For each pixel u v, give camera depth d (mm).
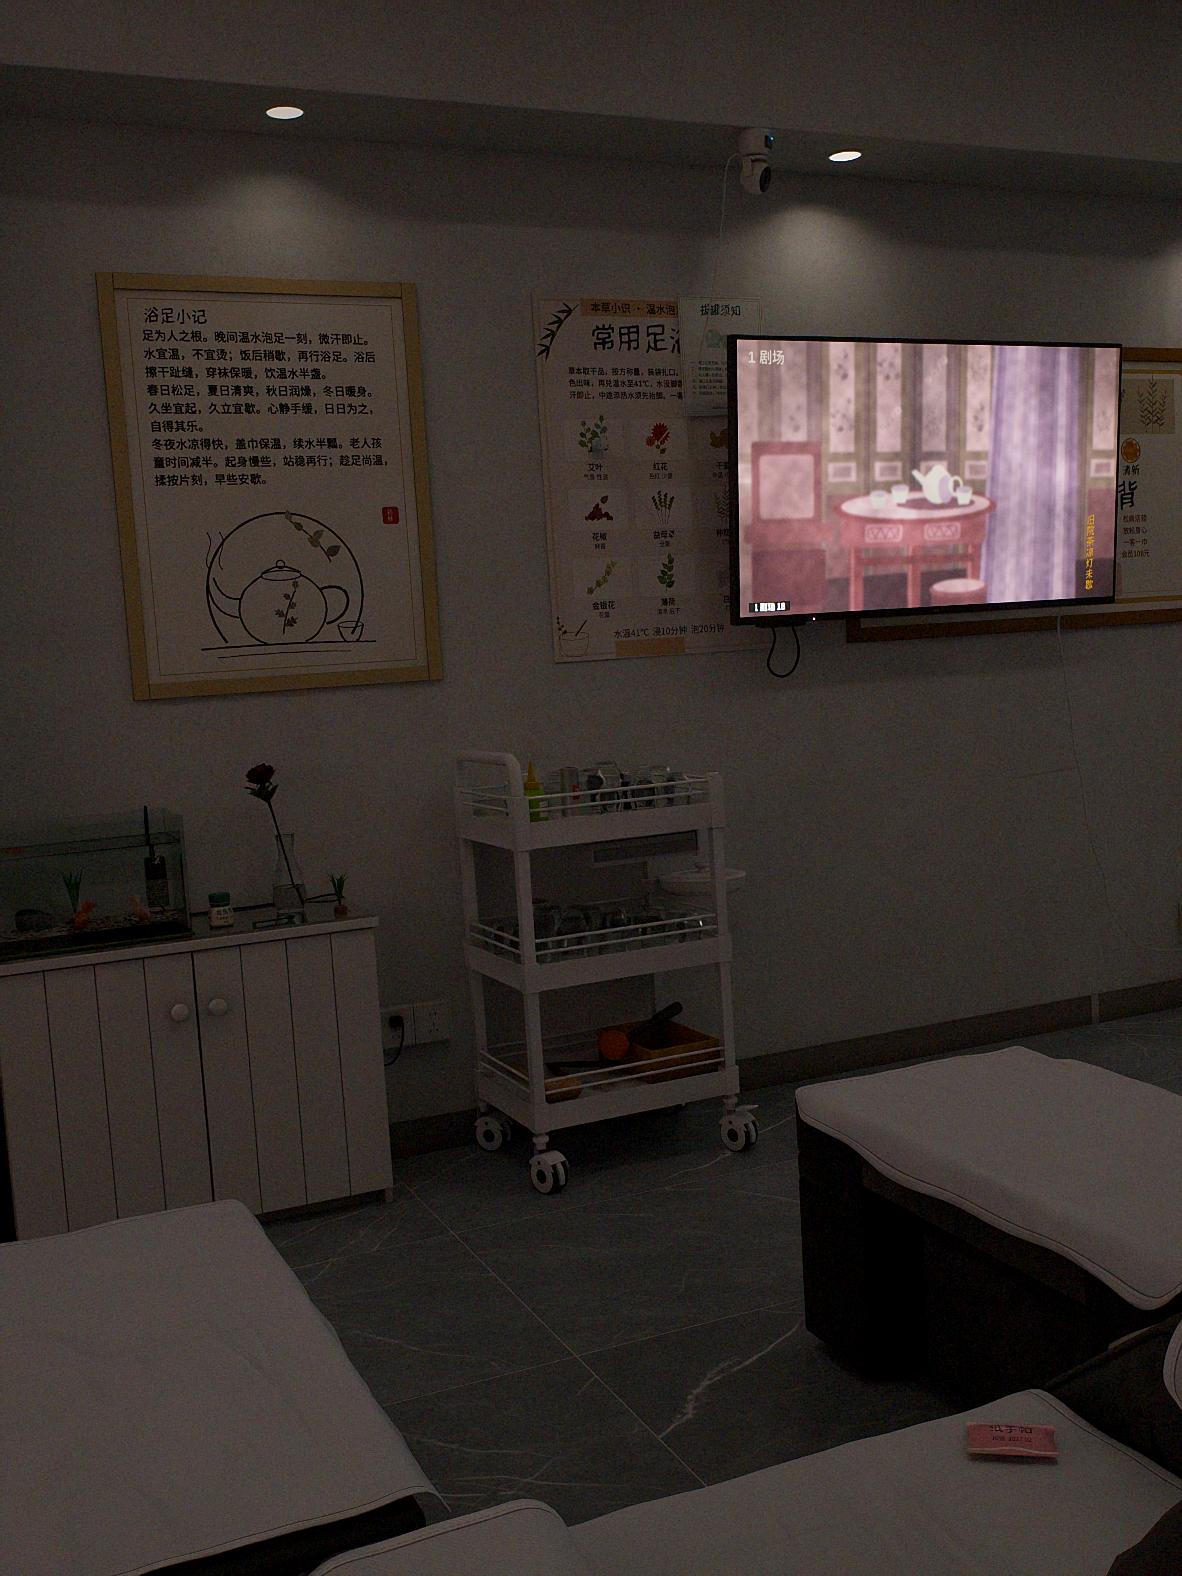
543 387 3476
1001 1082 2333
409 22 3037
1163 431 4187
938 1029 4014
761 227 3675
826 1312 2354
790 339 3536
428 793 3434
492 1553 1001
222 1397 1480
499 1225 3011
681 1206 3051
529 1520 1029
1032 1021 4134
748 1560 1186
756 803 3767
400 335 3338
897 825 3934
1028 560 3893
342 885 3149
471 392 3416
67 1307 1715
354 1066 3110
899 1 3474
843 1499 1265
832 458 3624
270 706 3283
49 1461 1381
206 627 3214
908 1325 2284
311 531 3289
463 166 3377
